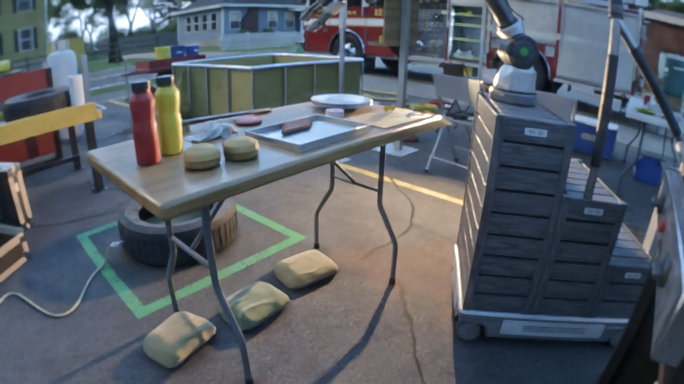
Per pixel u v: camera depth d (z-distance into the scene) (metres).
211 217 1.244
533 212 1.206
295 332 1.506
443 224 2.384
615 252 1.294
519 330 1.378
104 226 2.208
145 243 1.781
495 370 1.316
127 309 1.542
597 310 1.294
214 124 1.315
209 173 0.946
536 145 1.131
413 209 2.565
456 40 8.278
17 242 1.707
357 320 1.584
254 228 2.274
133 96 0.927
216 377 1.263
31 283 1.610
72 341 1.313
